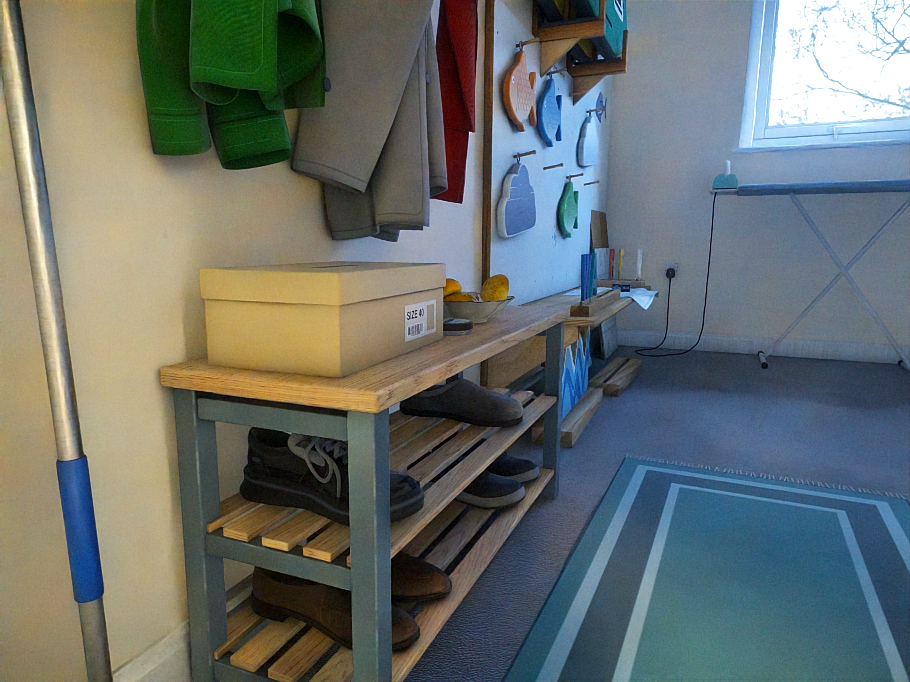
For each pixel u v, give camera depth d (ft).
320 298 2.286
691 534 4.316
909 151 10.013
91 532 2.077
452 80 4.497
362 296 2.407
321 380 2.291
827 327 10.828
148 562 2.632
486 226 5.913
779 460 5.839
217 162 2.823
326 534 2.538
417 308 2.925
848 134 10.703
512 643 3.173
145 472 2.583
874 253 10.399
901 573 3.839
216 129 2.563
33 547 2.179
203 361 2.640
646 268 11.867
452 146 4.616
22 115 1.866
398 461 3.374
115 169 2.361
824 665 3.004
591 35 6.704
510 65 6.049
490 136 5.738
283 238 3.280
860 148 10.259
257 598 2.987
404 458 3.421
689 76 11.088
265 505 2.813
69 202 2.207
